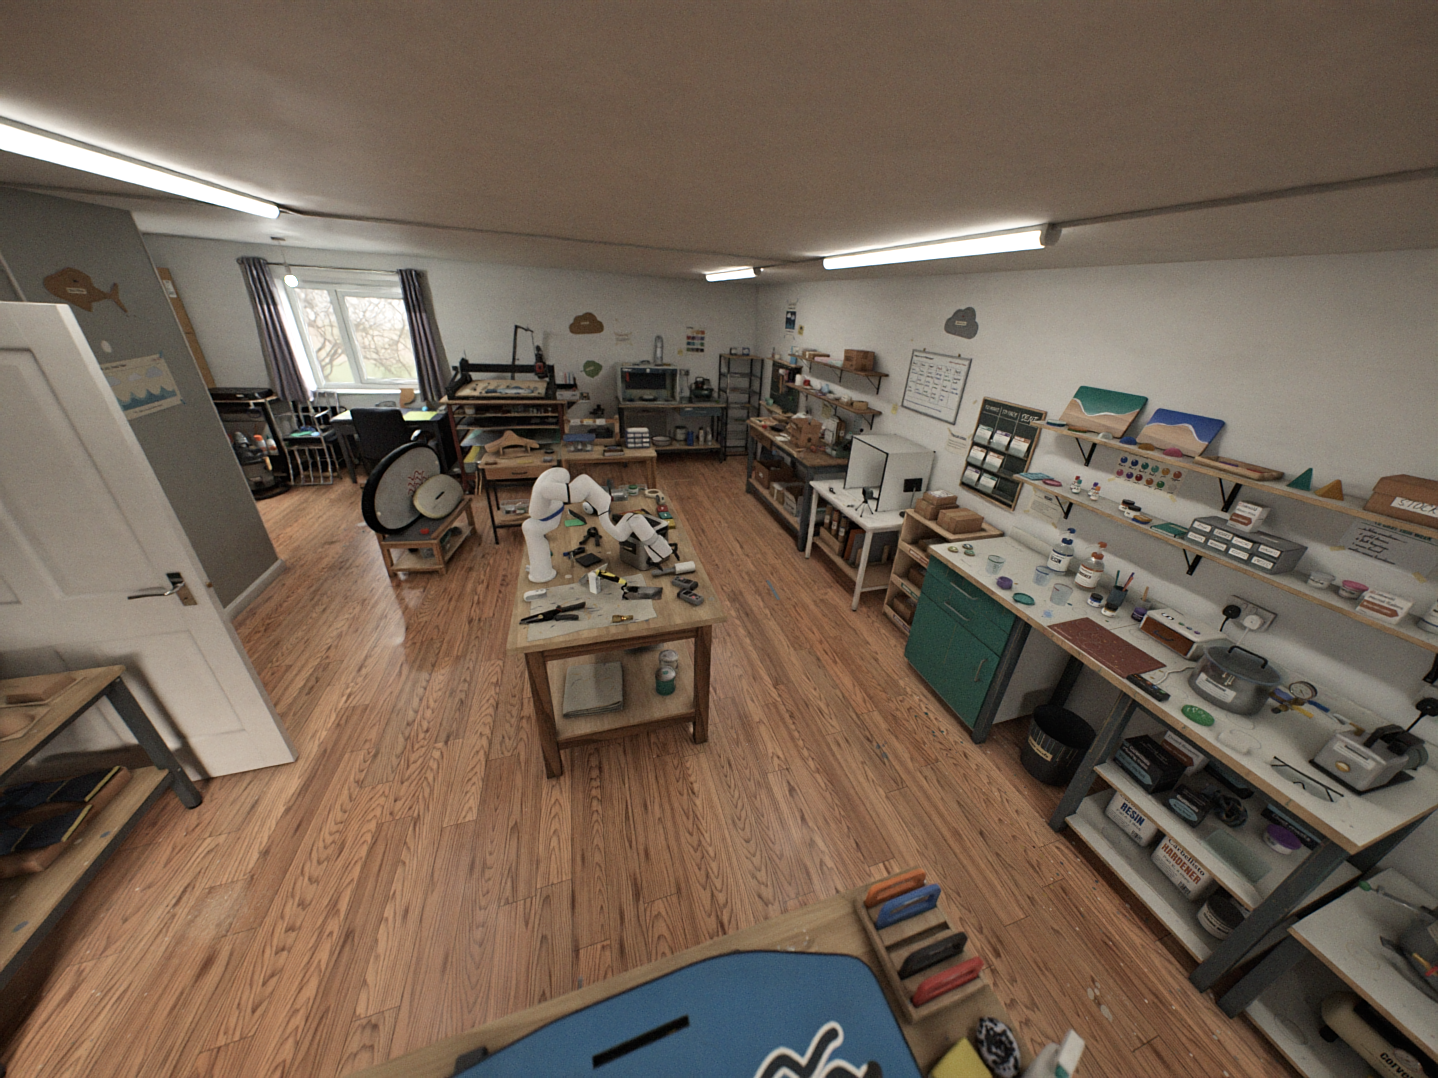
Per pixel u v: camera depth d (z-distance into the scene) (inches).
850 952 41.86
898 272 133.20
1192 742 64.15
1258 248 63.81
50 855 62.61
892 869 77.77
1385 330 60.63
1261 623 73.29
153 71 29.72
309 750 91.07
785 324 230.34
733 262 135.67
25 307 53.86
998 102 26.44
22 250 83.91
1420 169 32.20
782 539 186.51
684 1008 34.81
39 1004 57.84
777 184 47.05
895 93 26.18
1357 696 65.57
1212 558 73.03
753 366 277.03
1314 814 52.49
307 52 25.88
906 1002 38.07
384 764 89.35
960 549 107.88
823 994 35.87
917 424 146.44
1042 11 18.54
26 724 58.83
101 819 68.06
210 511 120.34
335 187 63.39
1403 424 59.93
